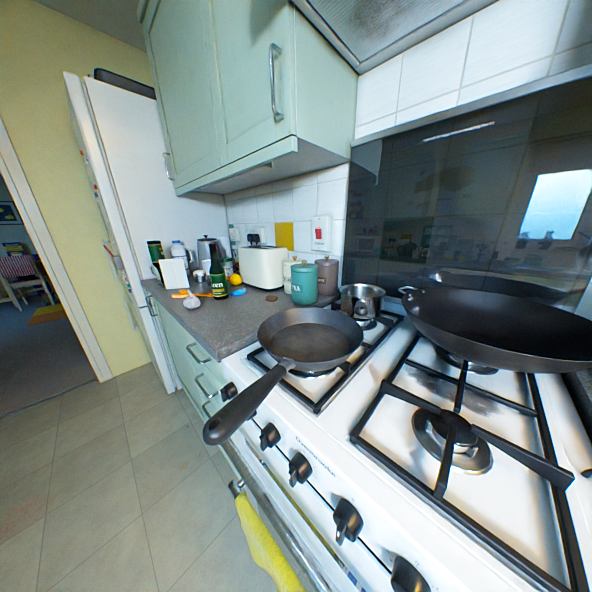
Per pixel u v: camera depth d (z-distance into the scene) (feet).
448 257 1.904
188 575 2.203
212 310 2.272
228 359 1.550
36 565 2.256
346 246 2.643
